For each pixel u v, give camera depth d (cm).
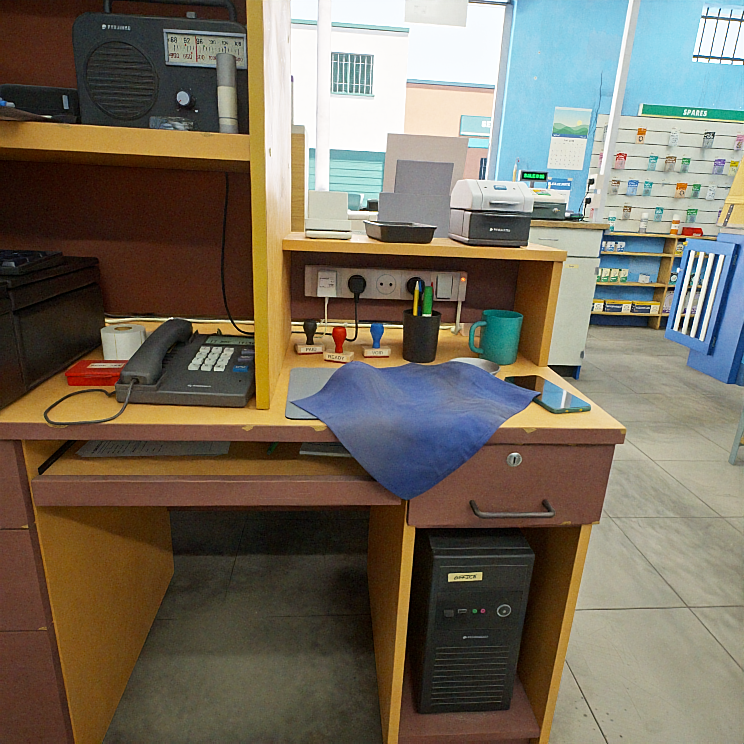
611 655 120.4
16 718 81.0
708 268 334.8
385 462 69.0
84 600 87.7
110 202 100.3
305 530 160.0
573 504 77.0
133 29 68.1
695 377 331.0
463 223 93.8
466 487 74.6
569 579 84.3
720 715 107.2
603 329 453.3
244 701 105.2
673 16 399.3
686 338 353.3
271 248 71.3
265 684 109.0
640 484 197.1
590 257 292.6
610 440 72.7
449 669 92.0
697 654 121.9
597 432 72.2
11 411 68.0
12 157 83.4
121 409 67.8
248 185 101.3
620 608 134.9
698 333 346.2
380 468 69.1
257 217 64.6
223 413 70.7
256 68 59.6
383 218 141.3
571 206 437.5
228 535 155.9
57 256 81.2
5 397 67.9
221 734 98.5
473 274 109.2
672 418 262.5
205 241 103.9
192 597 131.4
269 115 65.9
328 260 105.9
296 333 113.8
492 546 87.7
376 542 119.1
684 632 128.1
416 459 69.4
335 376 78.3
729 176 438.3
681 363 361.1
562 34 397.0
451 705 94.7
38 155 73.6
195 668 112.0
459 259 108.0
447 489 74.5
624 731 102.9
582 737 101.4
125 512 104.8
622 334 438.2
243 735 98.5
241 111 71.4
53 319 79.3
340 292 105.1
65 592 81.2
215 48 69.0
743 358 315.4
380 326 97.1
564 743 100.1
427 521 75.9
